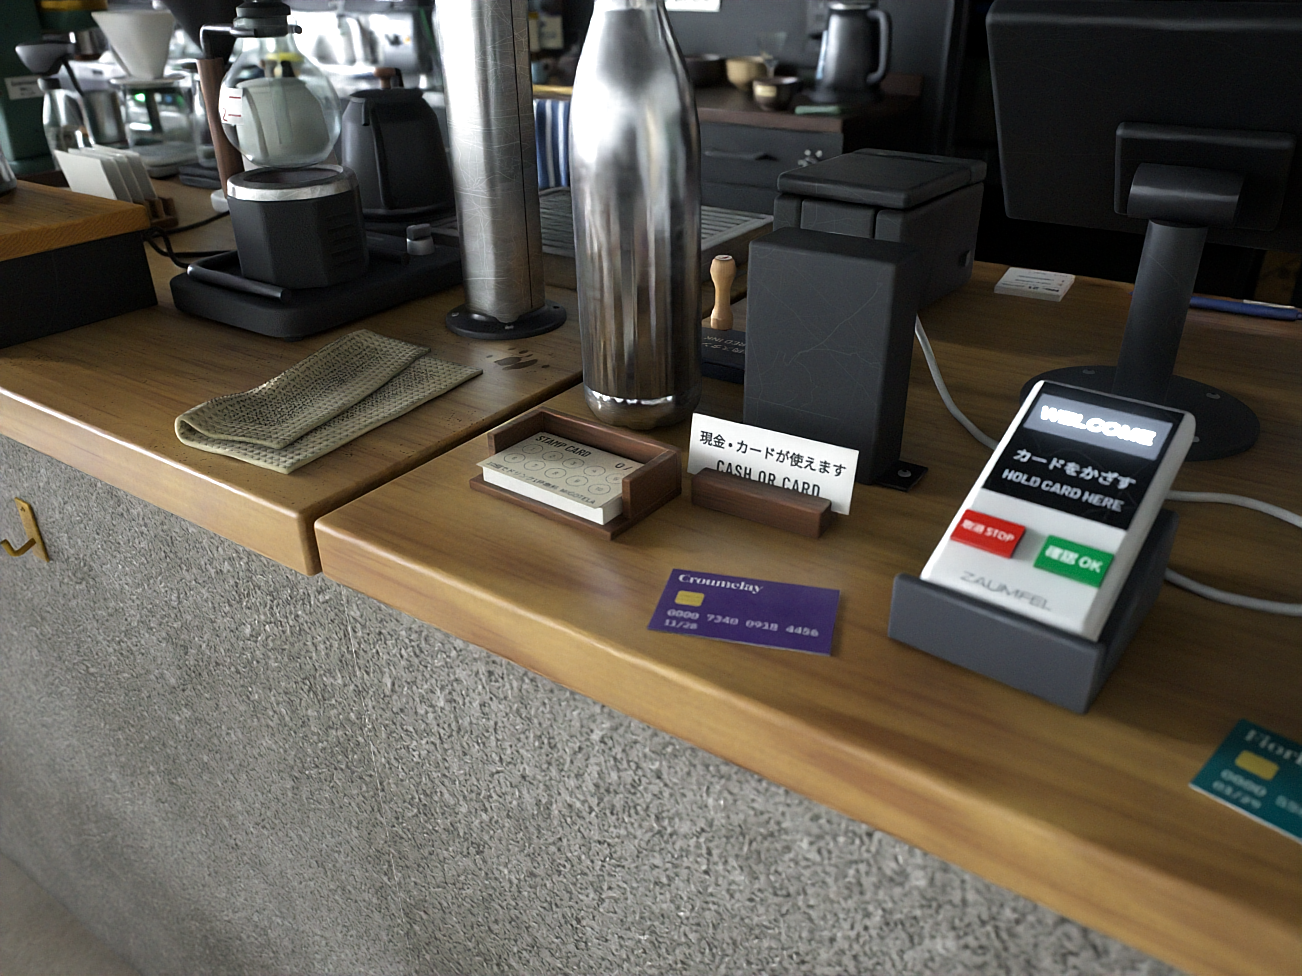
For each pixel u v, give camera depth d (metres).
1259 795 0.378
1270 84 0.574
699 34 2.829
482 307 0.846
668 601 0.495
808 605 0.490
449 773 0.619
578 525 0.556
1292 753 0.397
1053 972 0.406
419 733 0.620
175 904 1.110
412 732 0.625
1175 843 0.359
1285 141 0.591
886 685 0.438
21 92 1.438
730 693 0.435
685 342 0.642
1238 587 0.501
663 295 0.619
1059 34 0.608
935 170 0.851
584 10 3.008
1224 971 0.346
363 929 0.838
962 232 0.887
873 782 0.405
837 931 0.471
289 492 0.601
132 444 0.664
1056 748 0.402
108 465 0.694
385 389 0.735
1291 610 0.477
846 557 0.530
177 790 0.961
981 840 0.385
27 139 1.461
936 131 2.560
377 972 0.857
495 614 0.506
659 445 0.583
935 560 0.453
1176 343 0.652
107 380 0.763
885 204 0.799
